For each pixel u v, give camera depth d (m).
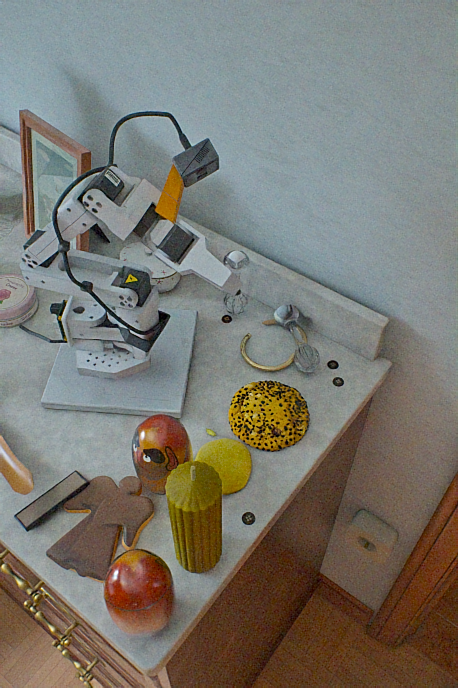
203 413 0.751
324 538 1.168
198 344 0.825
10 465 0.689
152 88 0.807
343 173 0.699
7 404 0.759
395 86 0.598
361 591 1.343
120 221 0.592
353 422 0.845
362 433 0.982
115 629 0.586
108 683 1.158
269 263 0.829
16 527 0.653
